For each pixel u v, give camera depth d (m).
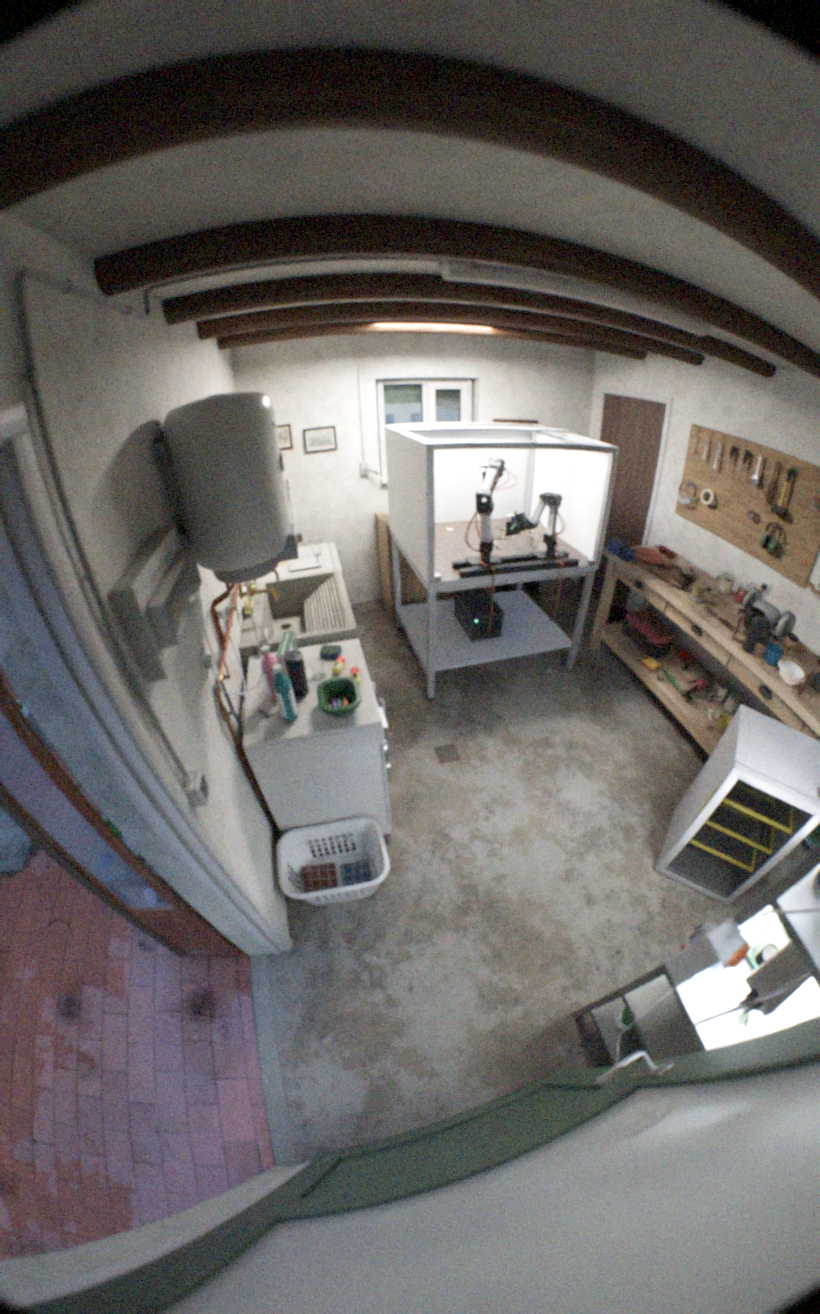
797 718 1.539
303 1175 0.642
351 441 3.185
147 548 0.924
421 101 0.185
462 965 1.597
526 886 1.879
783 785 1.212
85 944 1.554
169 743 0.913
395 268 1.069
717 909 1.603
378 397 3.083
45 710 0.668
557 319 1.775
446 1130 0.897
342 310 1.597
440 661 2.944
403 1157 0.697
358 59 0.130
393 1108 1.110
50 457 0.495
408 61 0.136
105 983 1.416
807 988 0.673
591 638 3.340
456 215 0.623
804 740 1.365
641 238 0.576
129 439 0.852
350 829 1.965
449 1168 0.481
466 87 0.166
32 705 0.653
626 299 1.048
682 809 1.904
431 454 1.958
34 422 0.455
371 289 1.152
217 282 0.961
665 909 1.669
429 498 2.094
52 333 0.449
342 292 1.145
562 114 0.188
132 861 1.020
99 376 0.657
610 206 0.462
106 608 0.688
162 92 0.113
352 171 0.416
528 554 2.618
